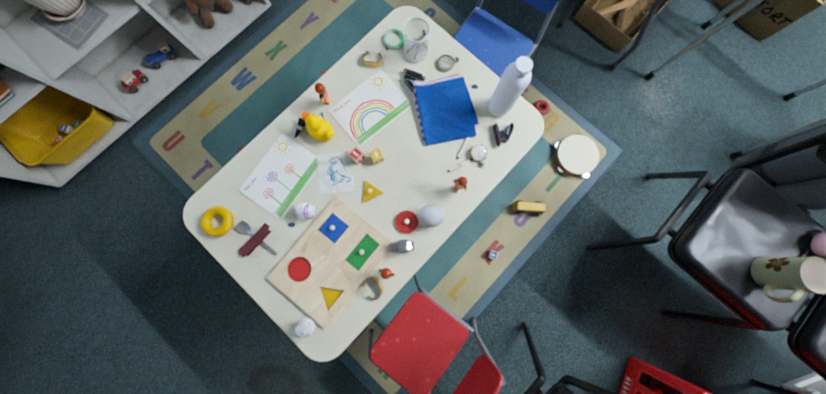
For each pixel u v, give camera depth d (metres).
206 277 1.359
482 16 1.227
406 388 1.015
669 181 1.442
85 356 1.305
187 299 1.344
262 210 0.878
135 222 1.394
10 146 1.261
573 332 1.334
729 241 0.941
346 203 0.883
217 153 1.441
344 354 1.308
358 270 0.849
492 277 1.362
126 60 1.454
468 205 0.885
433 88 0.921
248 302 1.344
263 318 1.334
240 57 1.518
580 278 1.370
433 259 1.372
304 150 0.904
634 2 1.534
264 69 1.509
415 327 1.040
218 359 1.307
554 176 1.436
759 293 0.917
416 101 0.916
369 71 0.948
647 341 1.331
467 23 1.221
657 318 1.346
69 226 1.389
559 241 1.395
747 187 0.967
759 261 0.913
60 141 1.351
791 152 0.907
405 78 0.941
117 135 1.405
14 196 1.408
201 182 1.419
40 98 1.317
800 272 0.807
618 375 1.309
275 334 1.324
